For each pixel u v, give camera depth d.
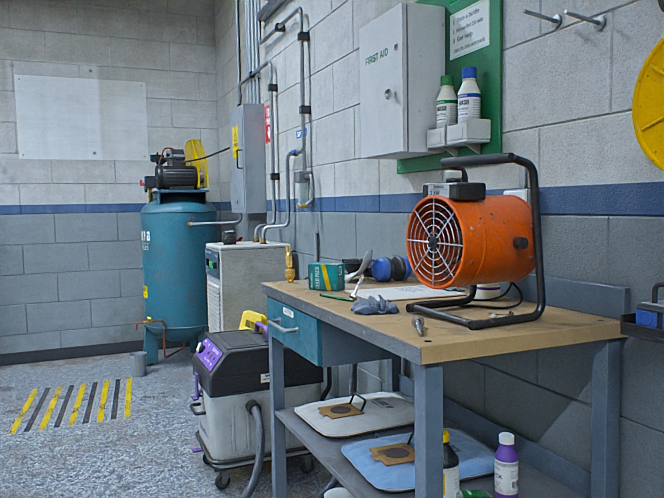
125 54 4.606
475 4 1.707
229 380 2.354
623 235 1.294
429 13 1.824
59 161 4.477
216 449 2.374
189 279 4.173
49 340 4.530
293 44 3.153
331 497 1.955
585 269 1.397
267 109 3.623
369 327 1.265
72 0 4.441
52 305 4.522
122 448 2.864
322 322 1.567
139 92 4.662
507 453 1.357
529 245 1.284
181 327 4.180
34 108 4.389
